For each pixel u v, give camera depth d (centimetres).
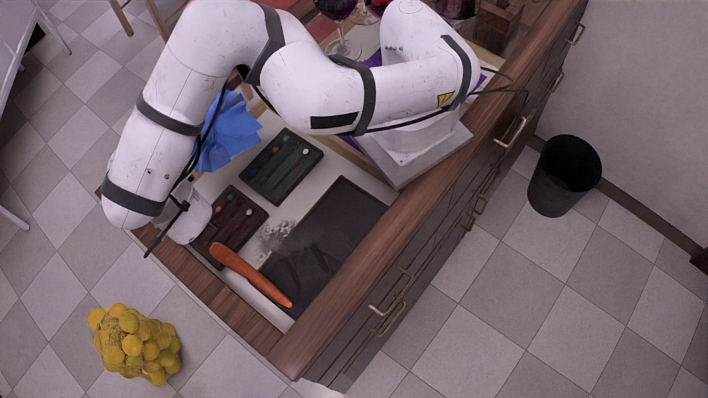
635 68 119.6
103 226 185.9
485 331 155.3
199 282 74.7
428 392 148.1
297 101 44.5
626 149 147.1
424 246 96.2
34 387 156.0
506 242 168.7
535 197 167.1
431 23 55.1
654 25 103.8
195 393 153.3
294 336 69.7
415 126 73.3
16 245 185.9
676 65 107.5
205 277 75.0
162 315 166.9
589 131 154.5
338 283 72.9
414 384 149.7
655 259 159.3
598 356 146.6
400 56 58.8
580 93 144.2
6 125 221.2
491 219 173.2
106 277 175.4
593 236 166.3
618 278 158.0
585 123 153.0
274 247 76.3
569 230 168.3
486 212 174.6
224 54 43.9
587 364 145.9
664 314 149.6
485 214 174.3
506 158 134.1
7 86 178.2
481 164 98.6
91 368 159.0
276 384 153.2
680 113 118.2
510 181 179.5
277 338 69.8
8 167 207.2
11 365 160.5
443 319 158.5
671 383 138.0
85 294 172.8
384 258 74.1
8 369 159.7
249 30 44.3
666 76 112.9
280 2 166.9
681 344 143.6
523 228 170.5
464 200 108.0
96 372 158.2
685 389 136.2
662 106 121.9
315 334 69.6
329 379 95.1
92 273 176.7
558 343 150.5
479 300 160.3
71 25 253.3
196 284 74.6
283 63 45.5
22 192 198.8
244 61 47.4
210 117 84.3
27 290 175.4
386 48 61.1
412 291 122.0
